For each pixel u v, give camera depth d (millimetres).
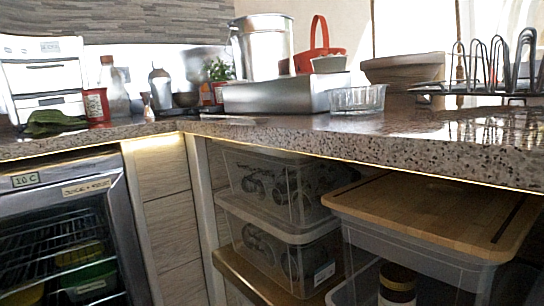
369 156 287
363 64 998
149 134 698
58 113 689
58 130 700
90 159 645
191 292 845
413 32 3003
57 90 1004
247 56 1291
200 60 1639
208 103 1456
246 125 464
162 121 713
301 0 2045
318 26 2170
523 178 186
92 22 1281
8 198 555
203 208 775
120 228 701
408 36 2948
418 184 485
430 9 3204
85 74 1049
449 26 3553
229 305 859
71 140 600
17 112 930
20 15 1124
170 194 778
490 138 219
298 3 2032
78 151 761
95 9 1279
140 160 721
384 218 376
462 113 378
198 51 1627
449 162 228
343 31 2343
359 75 2527
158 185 754
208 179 772
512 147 189
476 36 3975
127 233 712
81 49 1029
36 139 566
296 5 2023
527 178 184
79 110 1051
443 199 416
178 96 1196
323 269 586
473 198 406
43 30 1169
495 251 274
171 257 796
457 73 1396
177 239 801
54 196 606
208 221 786
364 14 2482
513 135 222
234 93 739
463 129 266
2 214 553
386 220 372
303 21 2077
